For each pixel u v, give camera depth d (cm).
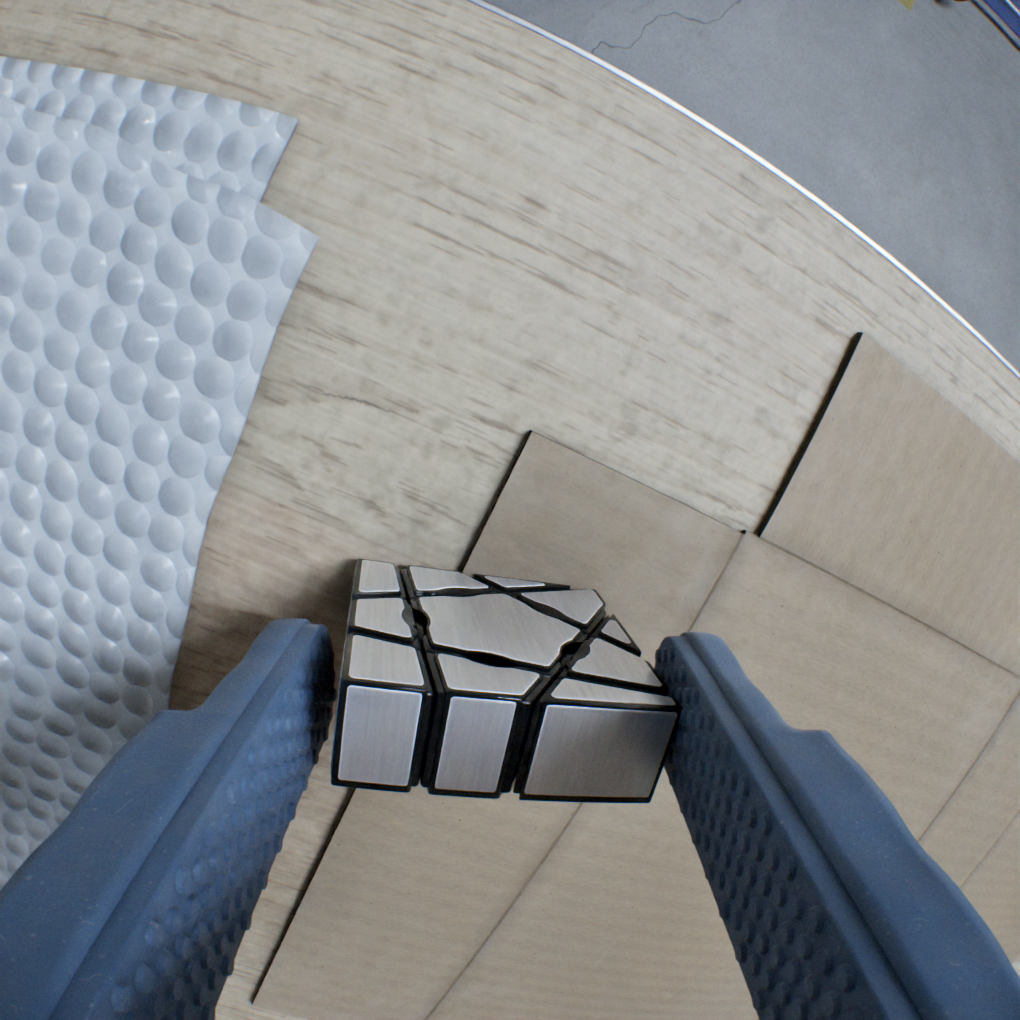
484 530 15.8
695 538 16.6
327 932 18.7
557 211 14.2
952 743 20.8
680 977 22.0
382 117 13.0
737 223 14.8
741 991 23.2
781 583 17.4
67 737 15.1
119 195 12.2
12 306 11.9
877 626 18.5
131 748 7.7
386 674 10.5
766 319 15.6
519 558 16.1
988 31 96.0
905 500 17.4
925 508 17.6
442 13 12.4
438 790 10.9
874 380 16.2
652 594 16.9
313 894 18.2
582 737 11.0
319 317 14.1
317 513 15.3
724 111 96.5
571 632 13.6
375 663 10.8
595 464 15.7
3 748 14.7
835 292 15.7
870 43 95.1
